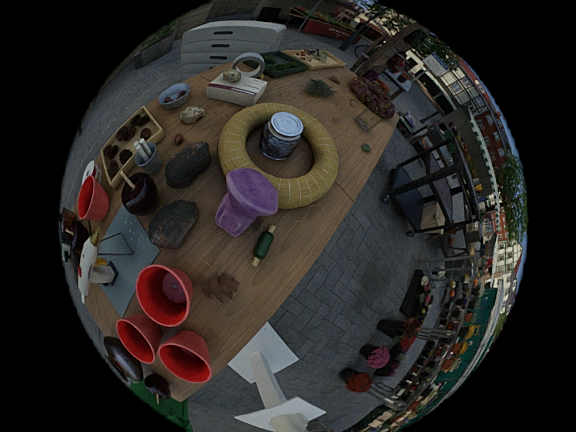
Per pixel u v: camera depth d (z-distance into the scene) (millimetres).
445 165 2027
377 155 540
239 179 234
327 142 389
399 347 1338
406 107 3065
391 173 1807
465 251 1494
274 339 1012
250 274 323
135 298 209
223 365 251
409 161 1520
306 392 972
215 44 550
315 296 1204
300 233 377
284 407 333
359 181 473
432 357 790
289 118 314
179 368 160
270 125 303
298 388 965
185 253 282
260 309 315
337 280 1288
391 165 1871
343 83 599
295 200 333
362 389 781
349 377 986
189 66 702
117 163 220
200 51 571
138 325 144
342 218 425
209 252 301
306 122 383
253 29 464
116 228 213
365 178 486
